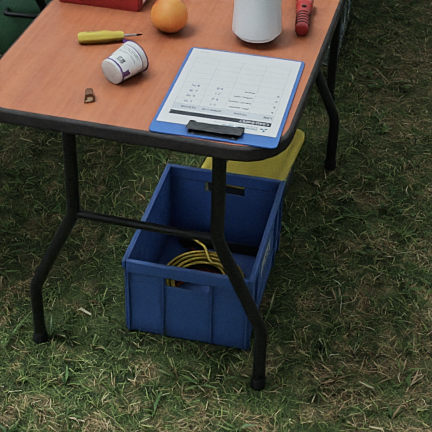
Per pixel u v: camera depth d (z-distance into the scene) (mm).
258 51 2219
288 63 2174
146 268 2498
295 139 3027
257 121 2001
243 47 2231
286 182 3031
